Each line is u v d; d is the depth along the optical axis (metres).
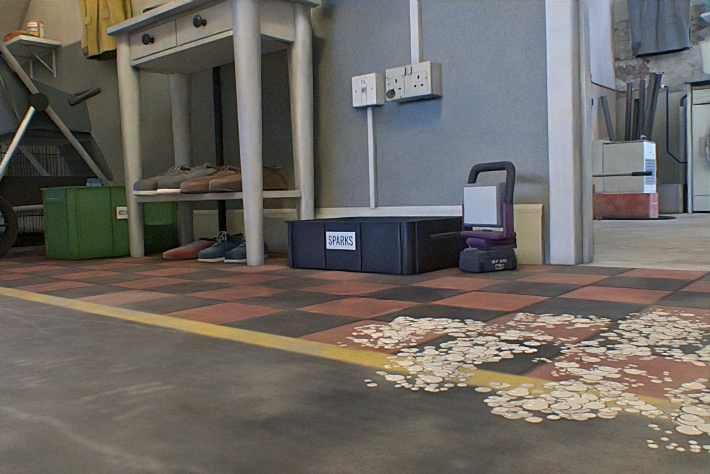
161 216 2.272
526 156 1.539
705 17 4.409
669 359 0.637
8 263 1.999
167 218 2.291
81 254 2.044
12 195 2.190
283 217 2.084
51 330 0.889
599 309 0.920
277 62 2.078
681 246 1.861
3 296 1.247
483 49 1.595
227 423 0.496
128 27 1.990
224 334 0.831
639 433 0.446
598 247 1.917
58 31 3.056
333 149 1.943
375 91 1.776
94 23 2.648
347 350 0.724
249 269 1.612
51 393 0.587
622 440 0.435
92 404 0.552
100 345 0.786
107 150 2.816
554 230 1.490
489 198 1.397
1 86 2.170
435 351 0.703
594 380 0.574
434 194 1.718
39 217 3.246
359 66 1.857
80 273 1.637
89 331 0.875
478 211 1.432
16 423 0.506
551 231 1.495
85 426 0.496
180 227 2.253
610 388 0.548
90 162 2.362
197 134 2.380
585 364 0.631
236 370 0.652
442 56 1.674
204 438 0.466
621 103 5.009
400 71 1.696
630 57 4.943
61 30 3.035
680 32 4.605
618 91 4.945
